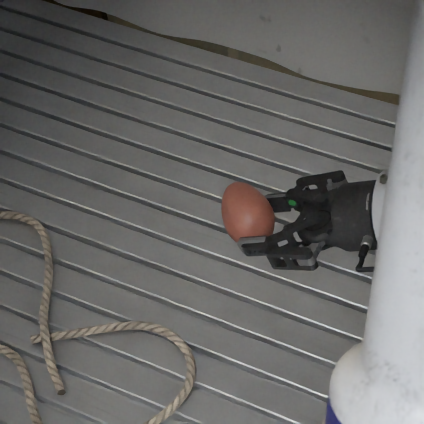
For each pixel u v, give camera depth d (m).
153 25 1.589
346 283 1.257
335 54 1.462
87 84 1.524
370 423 0.699
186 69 1.537
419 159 0.616
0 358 1.206
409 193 0.630
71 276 1.284
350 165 1.391
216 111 1.474
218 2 1.513
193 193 1.384
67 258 1.304
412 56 0.607
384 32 1.408
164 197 1.367
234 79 1.526
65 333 1.213
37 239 1.327
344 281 1.260
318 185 1.154
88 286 1.272
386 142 1.417
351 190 1.067
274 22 1.484
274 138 1.438
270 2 1.463
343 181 1.141
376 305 0.691
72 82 1.528
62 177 1.399
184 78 1.524
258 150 1.418
